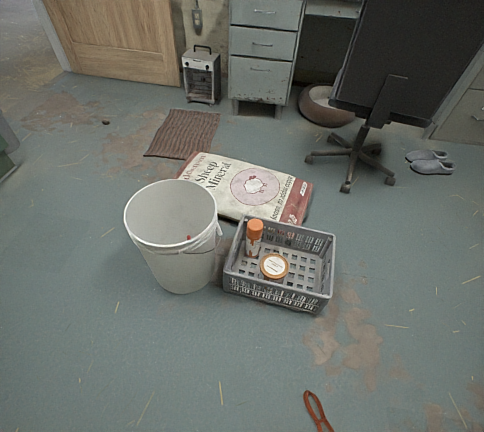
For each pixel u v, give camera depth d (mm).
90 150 1633
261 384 893
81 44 2080
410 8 857
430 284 1162
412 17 872
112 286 1086
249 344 972
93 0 1851
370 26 927
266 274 997
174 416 825
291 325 1023
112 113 1911
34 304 1022
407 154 1717
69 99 2008
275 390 883
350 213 1406
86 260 1154
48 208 1327
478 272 1213
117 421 810
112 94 2087
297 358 949
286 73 1651
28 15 3187
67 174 1489
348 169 1494
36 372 881
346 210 1418
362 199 1477
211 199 925
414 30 895
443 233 1351
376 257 1239
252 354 951
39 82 2153
